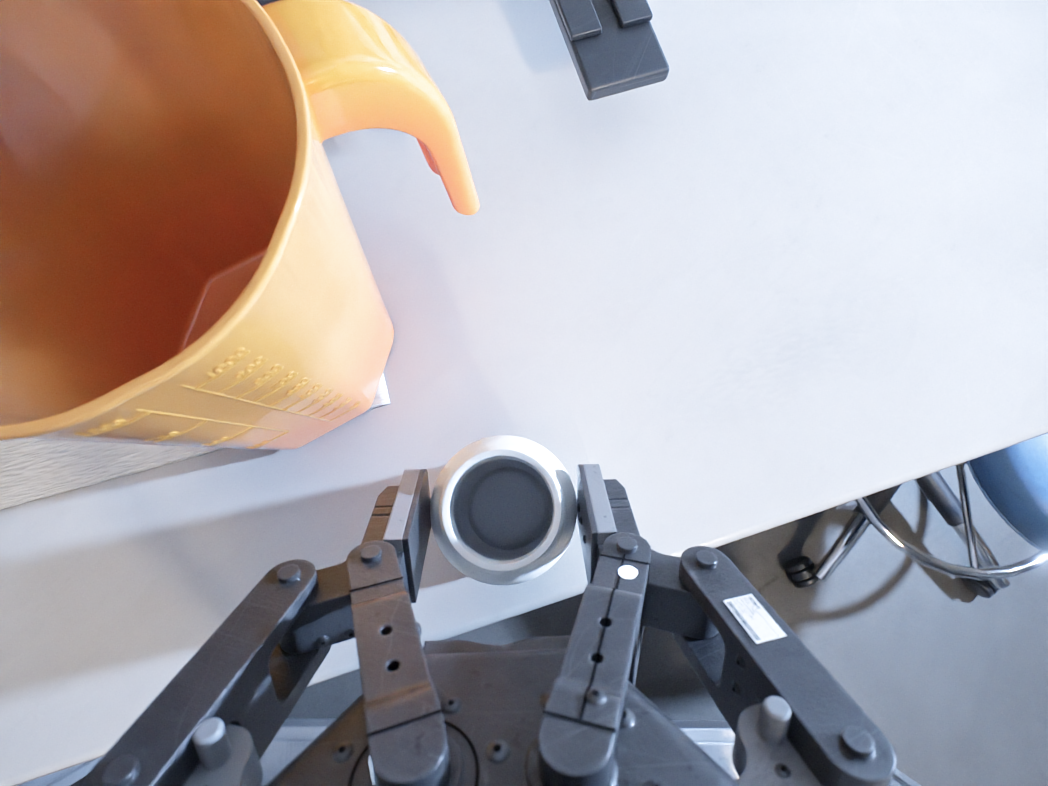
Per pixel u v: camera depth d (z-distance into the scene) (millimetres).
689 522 252
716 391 264
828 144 290
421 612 243
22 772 229
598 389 263
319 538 248
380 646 113
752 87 296
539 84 295
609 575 137
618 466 257
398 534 153
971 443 261
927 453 260
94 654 238
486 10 303
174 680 112
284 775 97
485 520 248
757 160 288
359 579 137
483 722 105
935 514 1142
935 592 1113
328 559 247
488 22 302
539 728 94
